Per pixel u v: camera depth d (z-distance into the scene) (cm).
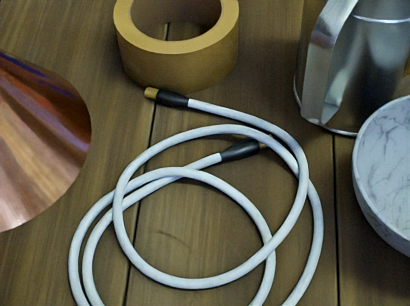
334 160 51.7
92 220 48.2
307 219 48.4
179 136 52.2
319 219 47.5
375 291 44.9
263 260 46.5
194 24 60.7
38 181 48.7
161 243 47.5
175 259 46.7
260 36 59.6
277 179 50.5
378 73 46.5
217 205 49.3
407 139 48.8
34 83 49.7
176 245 47.4
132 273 46.2
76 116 52.7
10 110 46.8
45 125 49.2
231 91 55.8
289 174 50.7
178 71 53.5
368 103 49.2
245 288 45.3
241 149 50.9
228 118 54.1
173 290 45.3
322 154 51.8
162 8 59.3
